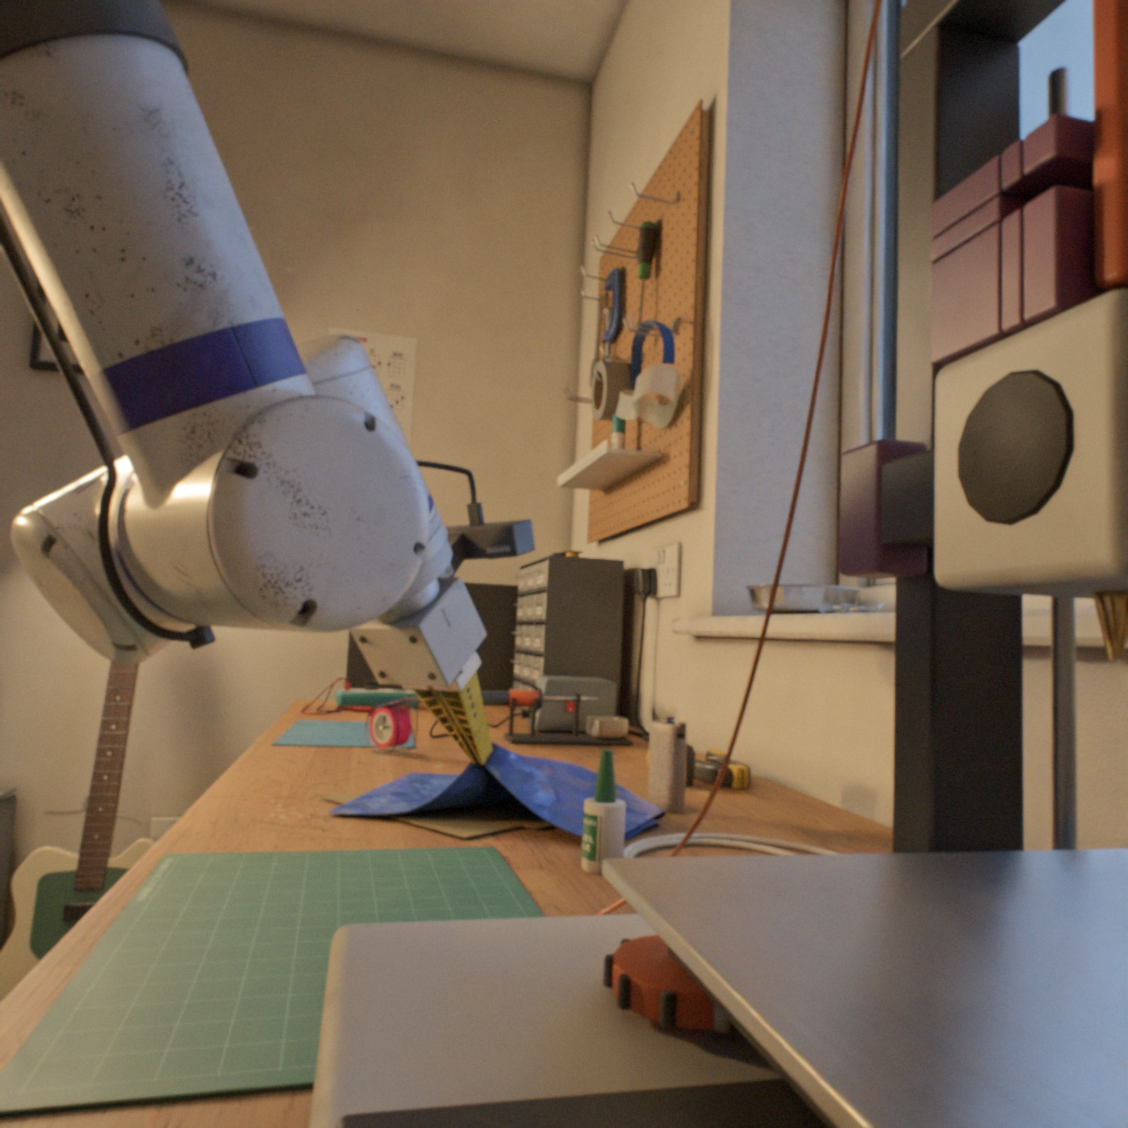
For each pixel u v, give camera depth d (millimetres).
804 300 1286
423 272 2068
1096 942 187
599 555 1831
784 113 1304
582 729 1326
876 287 1241
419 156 2089
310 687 1931
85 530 416
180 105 332
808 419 280
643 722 1472
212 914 436
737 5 1299
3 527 1811
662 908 197
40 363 1835
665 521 1428
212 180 341
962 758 301
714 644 1193
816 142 1313
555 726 1320
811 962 168
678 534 1363
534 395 2109
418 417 2037
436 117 2107
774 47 1309
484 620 1800
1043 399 160
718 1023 200
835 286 1301
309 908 452
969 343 183
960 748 301
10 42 295
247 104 2001
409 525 367
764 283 1272
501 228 2123
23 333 1850
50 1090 270
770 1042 139
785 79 1309
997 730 305
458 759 1008
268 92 2015
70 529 415
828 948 176
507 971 237
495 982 230
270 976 364
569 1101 155
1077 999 156
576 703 1219
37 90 302
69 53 303
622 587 1538
